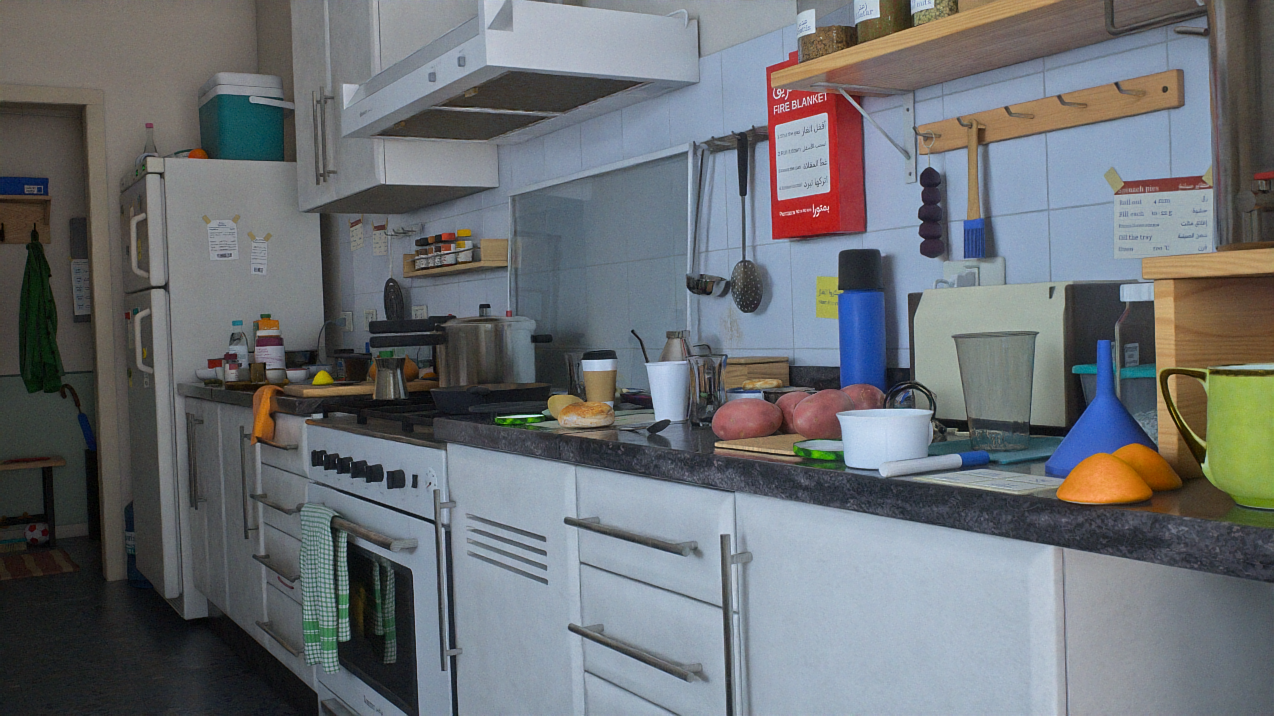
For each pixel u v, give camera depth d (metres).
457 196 3.576
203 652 4.056
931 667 1.148
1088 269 1.692
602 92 2.592
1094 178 1.677
